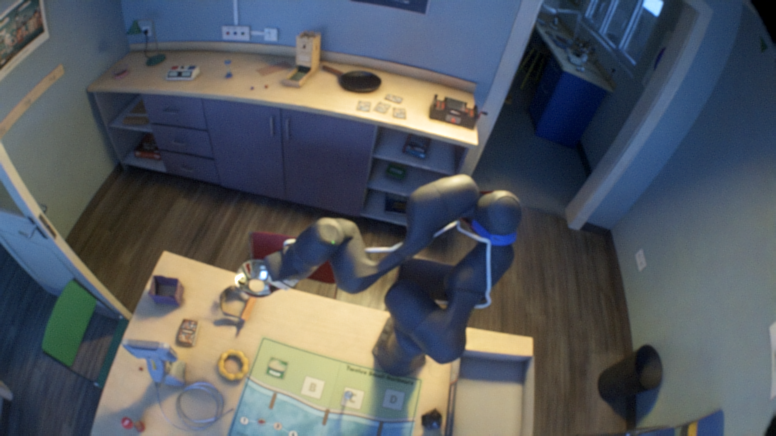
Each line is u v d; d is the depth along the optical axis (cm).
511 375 112.1
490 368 113.3
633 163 200.9
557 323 209.9
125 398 87.3
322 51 191.2
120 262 194.1
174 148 208.0
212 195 237.9
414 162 190.7
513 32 157.3
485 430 99.3
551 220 266.8
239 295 118.7
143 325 104.7
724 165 124.2
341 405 100.8
